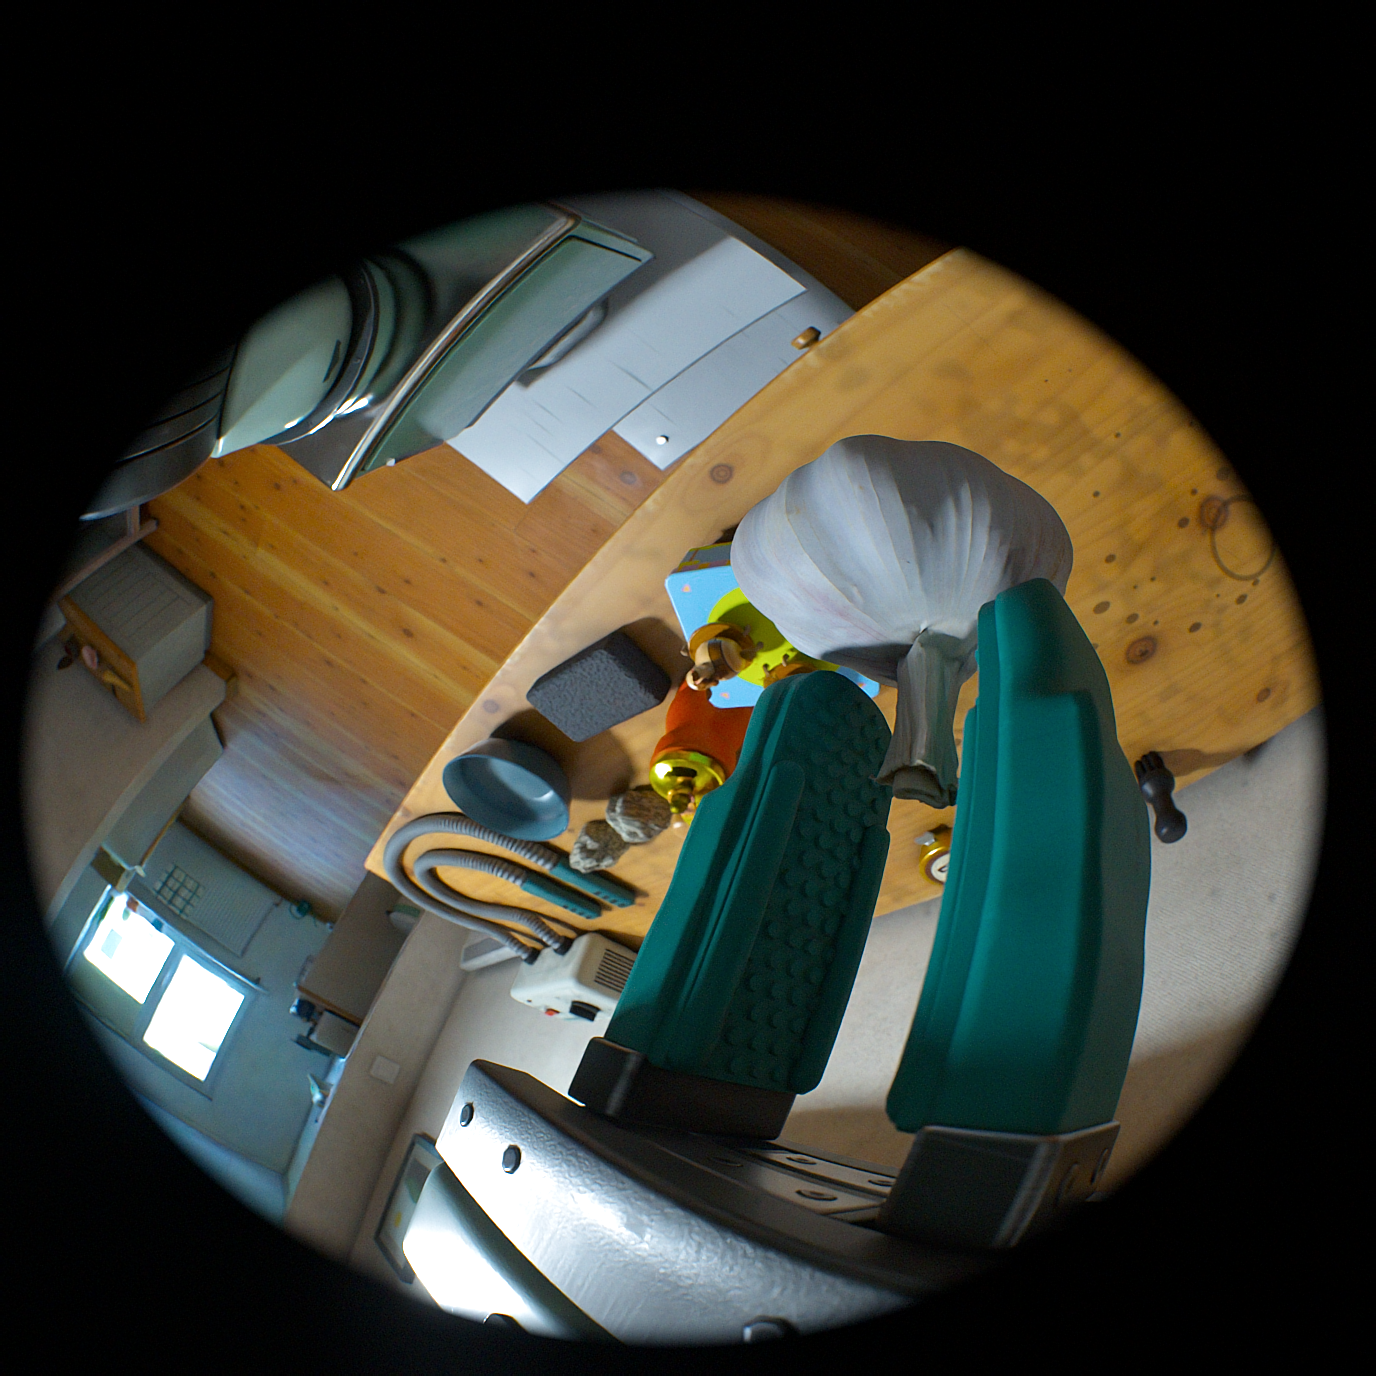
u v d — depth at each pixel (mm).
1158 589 261
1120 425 194
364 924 2280
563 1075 927
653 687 405
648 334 372
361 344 192
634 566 364
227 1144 2308
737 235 543
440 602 1336
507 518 1120
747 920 70
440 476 1057
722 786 89
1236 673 273
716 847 80
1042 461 235
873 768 98
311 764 2110
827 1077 525
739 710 384
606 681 404
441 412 320
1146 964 327
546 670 451
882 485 69
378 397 247
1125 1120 243
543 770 483
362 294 164
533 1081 73
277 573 1353
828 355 226
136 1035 2359
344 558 1276
